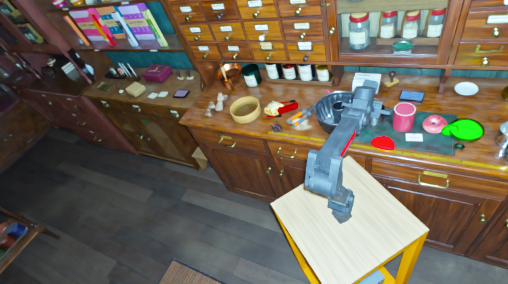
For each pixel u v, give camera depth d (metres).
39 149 3.573
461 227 1.373
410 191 1.317
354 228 1.000
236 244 2.039
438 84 1.332
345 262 0.934
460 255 1.555
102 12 1.959
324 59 1.309
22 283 2.301
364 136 1.246
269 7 1.222
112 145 3.006
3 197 3.115
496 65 1.024
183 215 2.327
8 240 2.249
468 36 0.990
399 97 1.325
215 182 2.469
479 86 1.261
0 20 2.221
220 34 1.452
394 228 0.964
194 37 1.545
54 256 2.395
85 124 2.851
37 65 2.865
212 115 1.627
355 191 1.092
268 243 1.981
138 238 2.293
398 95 1.353
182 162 2.610
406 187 1.297
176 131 2.286
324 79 1.521
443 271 1.601
